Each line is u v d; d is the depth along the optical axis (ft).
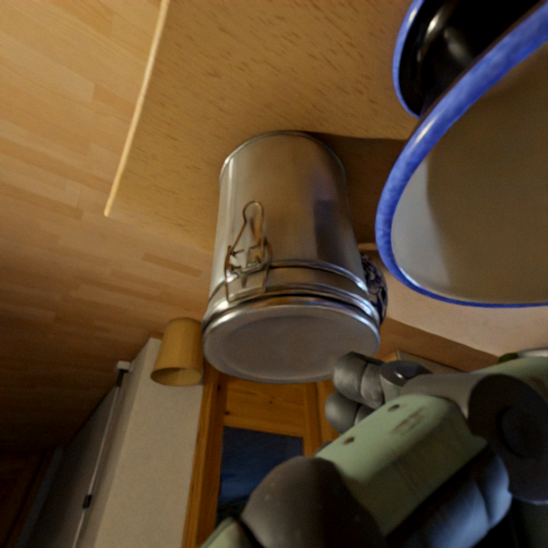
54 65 3.422
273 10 0.666
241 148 0.848
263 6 0.662
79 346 7.587
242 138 0.843
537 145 0.670
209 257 5.455
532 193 0.656
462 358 8.393
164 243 5.193
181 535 5.863
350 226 0.747
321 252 0.623
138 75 3.448
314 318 0.581
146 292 6.153
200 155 0.877
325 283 0.581
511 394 0.204
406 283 0.577
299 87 0.760
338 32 0.693
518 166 0.673
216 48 0.707
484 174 0.679
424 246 0.605
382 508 0.164
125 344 7.610
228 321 0.578
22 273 5.682
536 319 1.515
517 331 1.594
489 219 0.657
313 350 0.678
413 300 1.404
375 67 0.739
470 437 0.188
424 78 0.703
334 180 0.794
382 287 1.018
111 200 0.988
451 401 0.203
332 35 0.696
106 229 4.963
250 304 0.559
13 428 11.212
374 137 0.852
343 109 0.798
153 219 1.040
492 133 0.701
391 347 7.991
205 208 1.008
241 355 0.687
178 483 6.151
